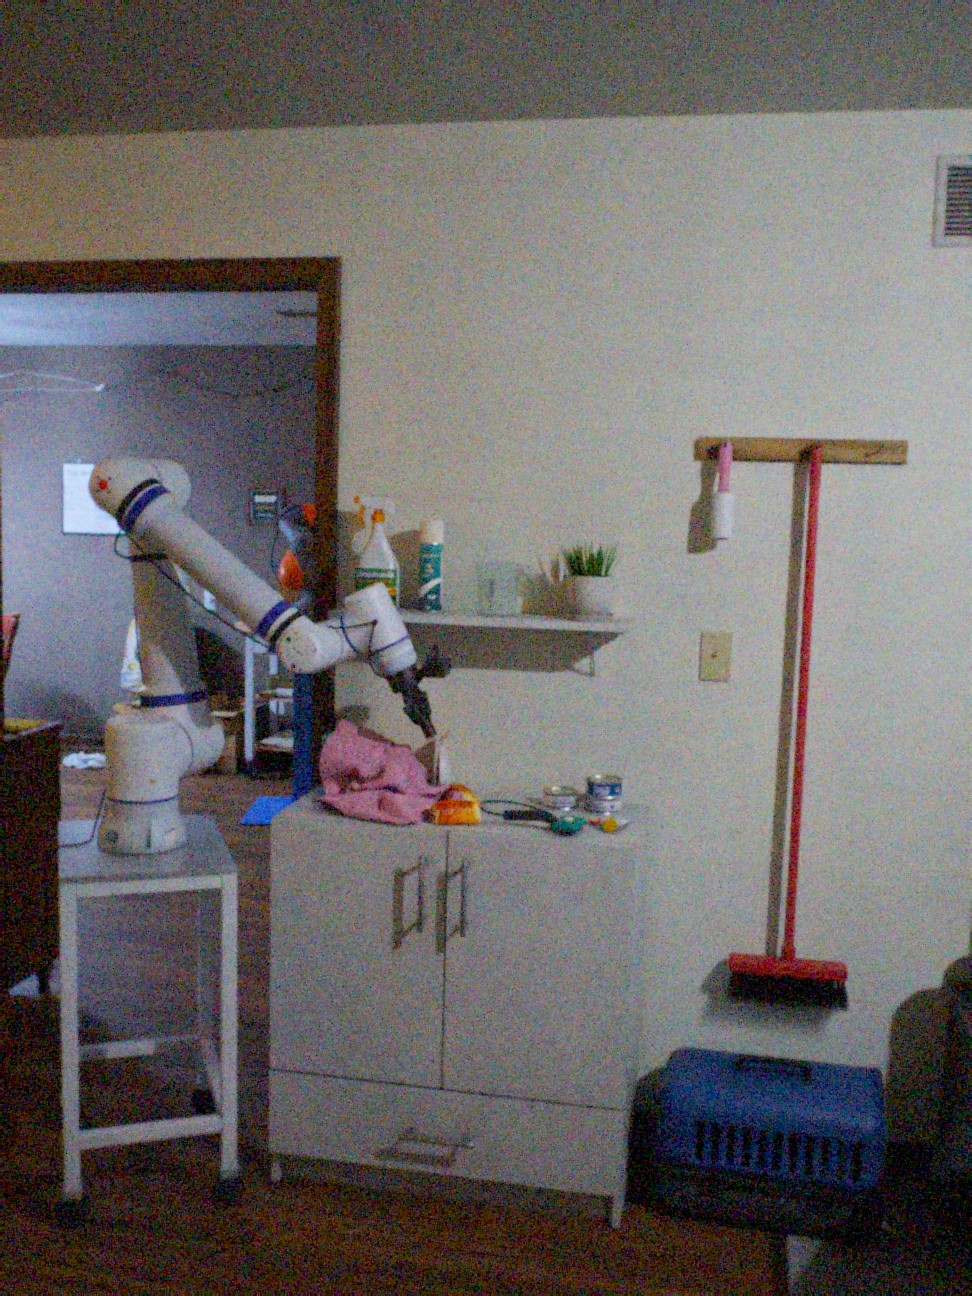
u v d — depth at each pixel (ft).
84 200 10.213
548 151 9.459
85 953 14.004
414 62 8.275
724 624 9.574
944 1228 9.008
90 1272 8.221
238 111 9.424
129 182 10.123
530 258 9.569
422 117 9.462
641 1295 8.155
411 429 9.886
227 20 7.618
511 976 8.815
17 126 9.929
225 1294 8.041
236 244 10.004
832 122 9.049
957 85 8.385
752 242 9.244
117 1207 8.995
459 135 9.575
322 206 9.837
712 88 8.617
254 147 9.893
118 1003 12.649
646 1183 9.534
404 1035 9.017
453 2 7.258
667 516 9.572
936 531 9.206
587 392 9.591
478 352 9.720
